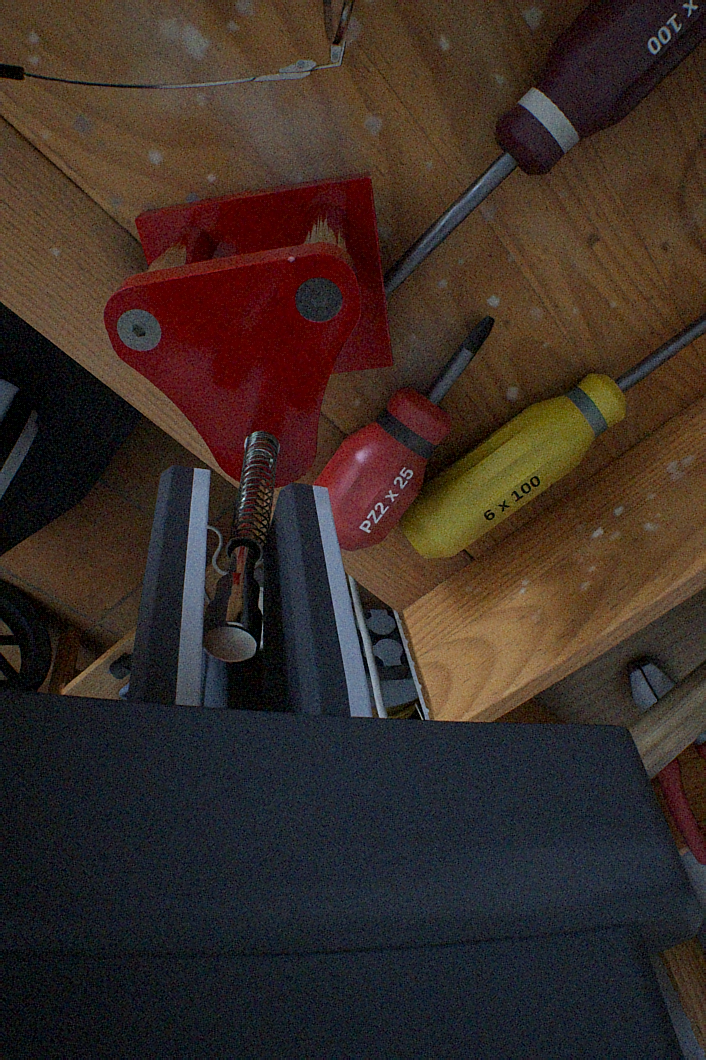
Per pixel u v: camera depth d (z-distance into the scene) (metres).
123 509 1.267
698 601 0.340
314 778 0.065
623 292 0.227
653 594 0.230
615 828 0.070
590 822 0.070
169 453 1.207
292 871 0.057
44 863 0.051
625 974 0.060
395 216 0.199
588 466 0.277
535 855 0.065
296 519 0.116
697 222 0.214
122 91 0.164
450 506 0.243
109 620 1.448
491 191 0.187
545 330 0.233
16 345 0.862
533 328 0.232
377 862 0.060
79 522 1.268
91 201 0.181
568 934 0.062
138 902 0.051
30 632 1.309
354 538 0.235
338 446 0.251
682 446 0.255
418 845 0.062
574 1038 0.055
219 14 0.156
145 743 0.062
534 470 0.237
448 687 0.270
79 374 0.907
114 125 0.169
